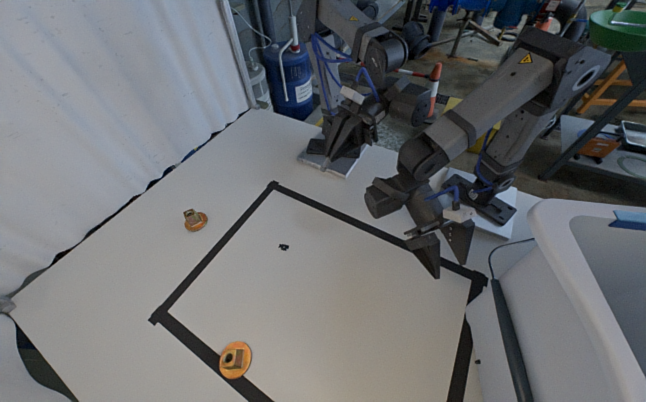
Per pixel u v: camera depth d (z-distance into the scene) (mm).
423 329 517
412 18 3657
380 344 504
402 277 586
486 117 364
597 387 227
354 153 824
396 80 505
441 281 576
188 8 700
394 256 619
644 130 1653
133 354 514
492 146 537
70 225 664
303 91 2005
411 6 3187
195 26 736
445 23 3562
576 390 249
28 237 602
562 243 263
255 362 495
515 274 363
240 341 511
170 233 693
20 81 489
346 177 781
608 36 981
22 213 566
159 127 766
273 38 2112
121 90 645
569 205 292
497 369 393
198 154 895
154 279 612
